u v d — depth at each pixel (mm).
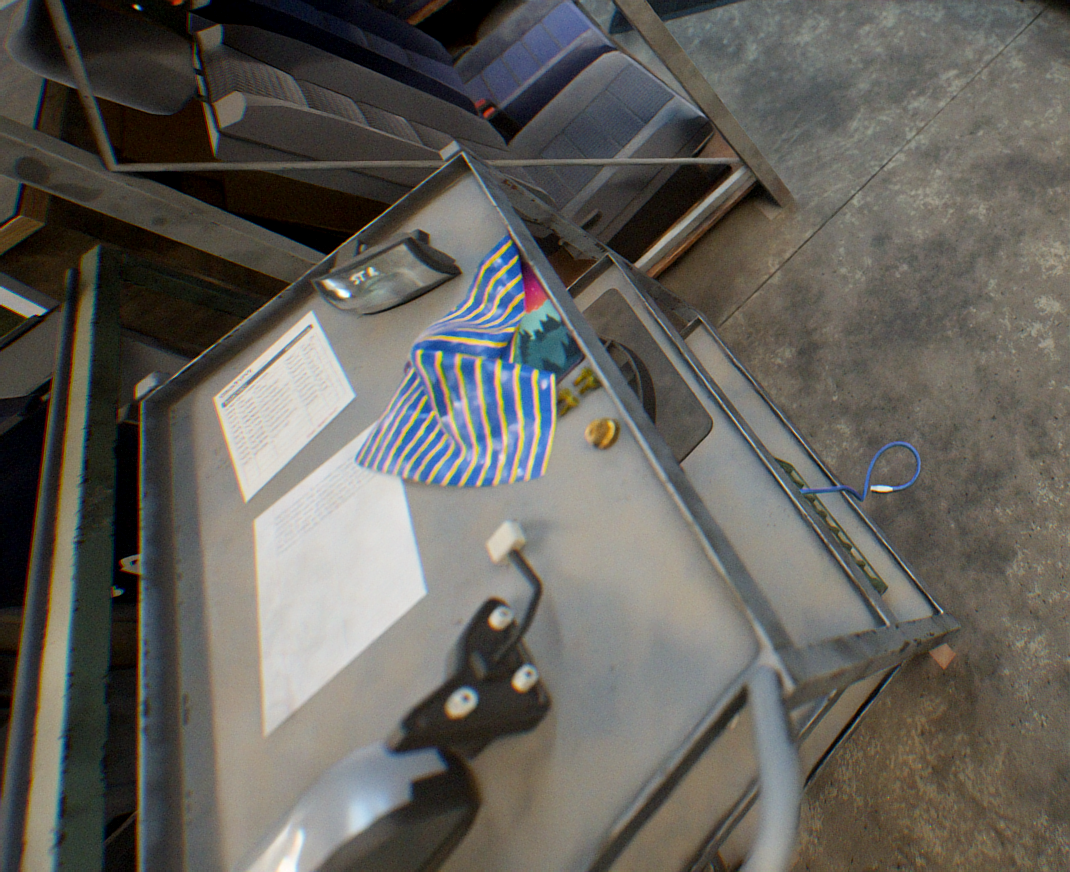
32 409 993
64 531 849
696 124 1607
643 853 704
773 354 1582
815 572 816
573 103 1753
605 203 1529
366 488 665
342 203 1971
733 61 2286
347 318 819
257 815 517
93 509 876
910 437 1381
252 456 729
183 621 635
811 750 985
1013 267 1542
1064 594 1153
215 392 807
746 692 468
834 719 999
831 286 1648
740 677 481
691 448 947
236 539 673
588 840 450
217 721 569
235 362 829
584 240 1137
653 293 1328
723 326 1667
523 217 1395
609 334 1105
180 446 770
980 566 1212
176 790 539
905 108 1932
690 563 537
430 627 565
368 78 1397
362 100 1370
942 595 1202
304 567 632
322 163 1004
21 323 1113
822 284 1659
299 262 1034
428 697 428
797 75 2150
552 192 1613
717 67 2291
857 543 1132
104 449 949
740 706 476
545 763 483
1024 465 1290
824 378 1510
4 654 836
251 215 1850
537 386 652
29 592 794
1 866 616
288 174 1060
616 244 1635
